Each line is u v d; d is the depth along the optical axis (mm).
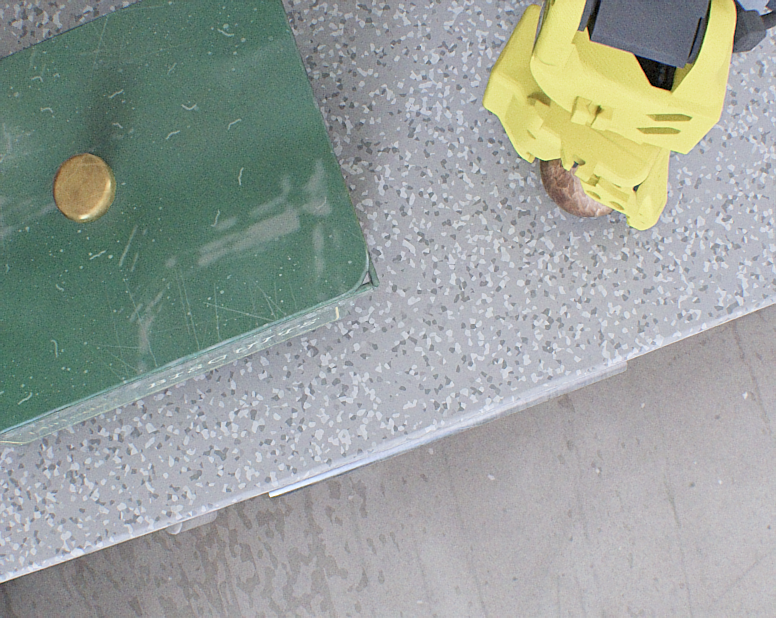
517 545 1360
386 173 486
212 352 401
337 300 400
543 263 481
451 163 487
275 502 1364
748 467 1375
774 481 1373
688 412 1384
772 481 1373
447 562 1357
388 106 490
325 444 470
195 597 1347
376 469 1371
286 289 399
